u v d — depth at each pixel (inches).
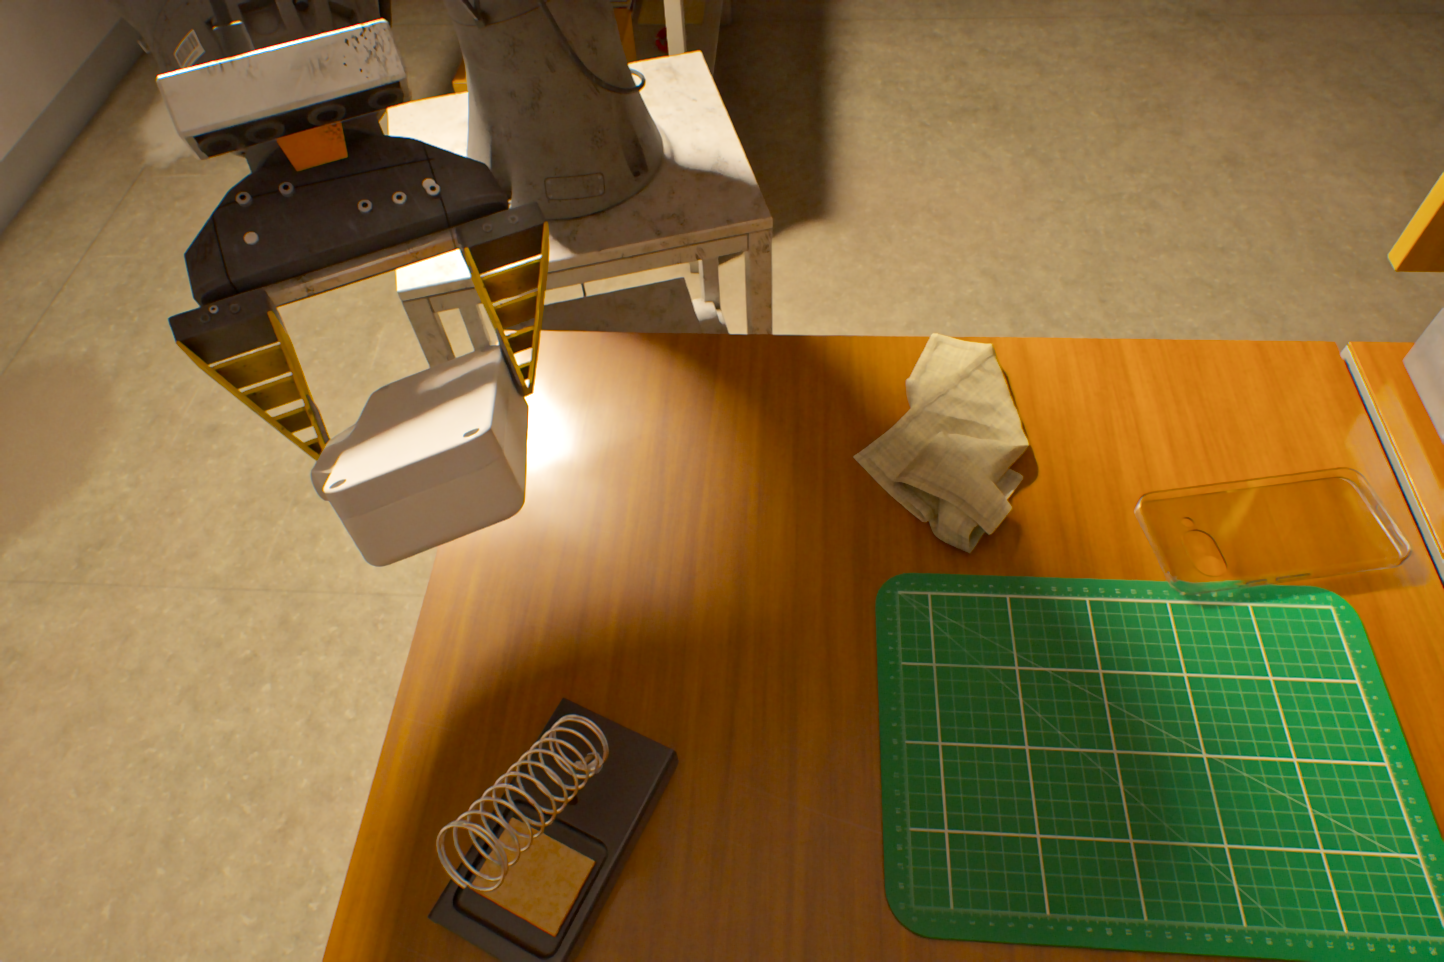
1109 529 25.07
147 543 64.58
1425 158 82.63
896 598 24.02
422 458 13.07
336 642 59.45
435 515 13.44
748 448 27.21
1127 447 26.63
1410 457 26.00
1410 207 78.95
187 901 50.67
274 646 59.48
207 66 14.22
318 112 14.84
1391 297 72.96
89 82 95.68
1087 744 21.59
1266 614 23.30
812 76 94.47
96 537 65.07
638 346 29.81
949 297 75.13
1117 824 20.53
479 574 25.12
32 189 88.92
